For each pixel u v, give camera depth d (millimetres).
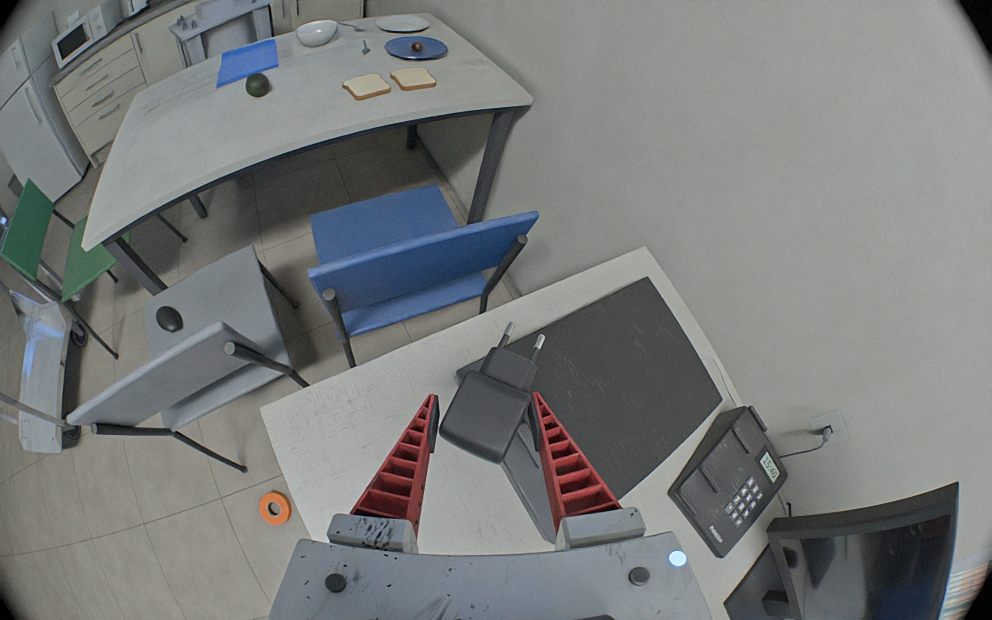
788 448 537
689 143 555
